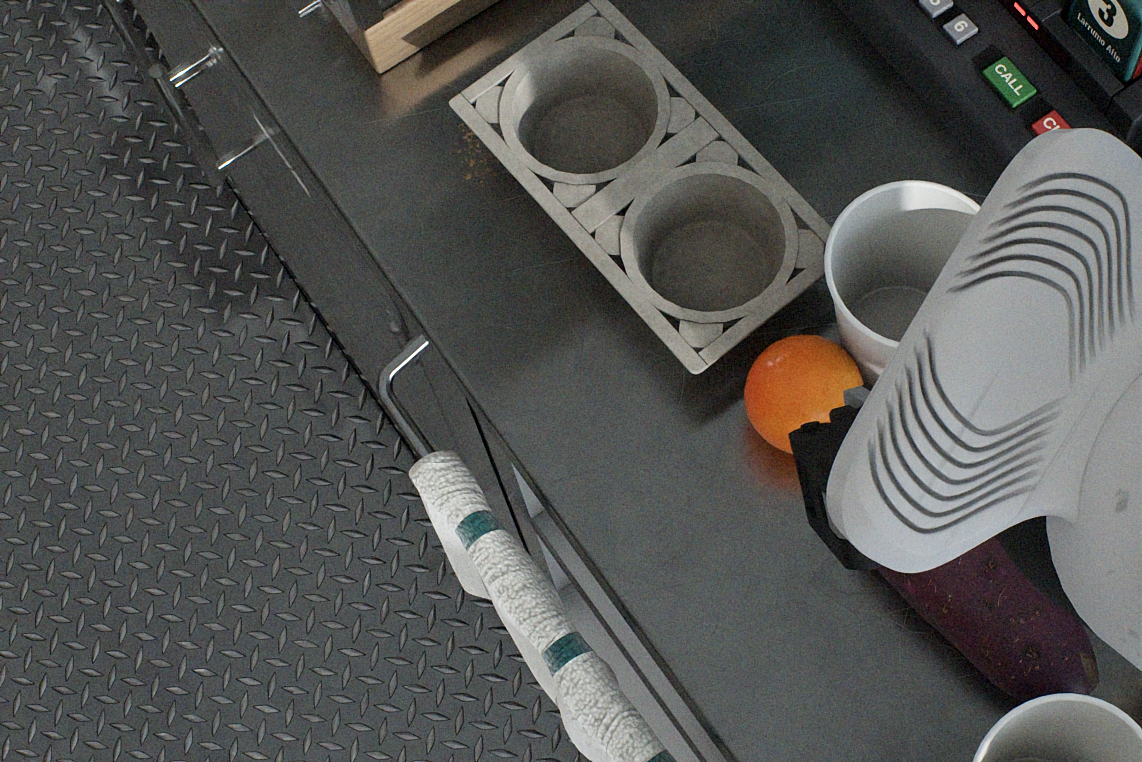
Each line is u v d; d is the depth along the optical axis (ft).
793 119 3.268
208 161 4.149
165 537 6.301
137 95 6.951
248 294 6.600
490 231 3.243
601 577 3.013
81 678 6.147
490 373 3.148
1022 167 1.058
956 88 3.139
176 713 6.074
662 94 3.140
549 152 3.277
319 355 6.489
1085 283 1.041
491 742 5.948
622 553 3.015
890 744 2.862
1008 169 1.083
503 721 5.969
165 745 6.038
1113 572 1.012
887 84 3.277
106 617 6.217
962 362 1.042
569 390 3.124
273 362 6.496
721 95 3.298
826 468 1.331
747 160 3.079
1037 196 1.043
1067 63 3.094
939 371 1.045
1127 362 1.049
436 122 3.332
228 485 6.347
